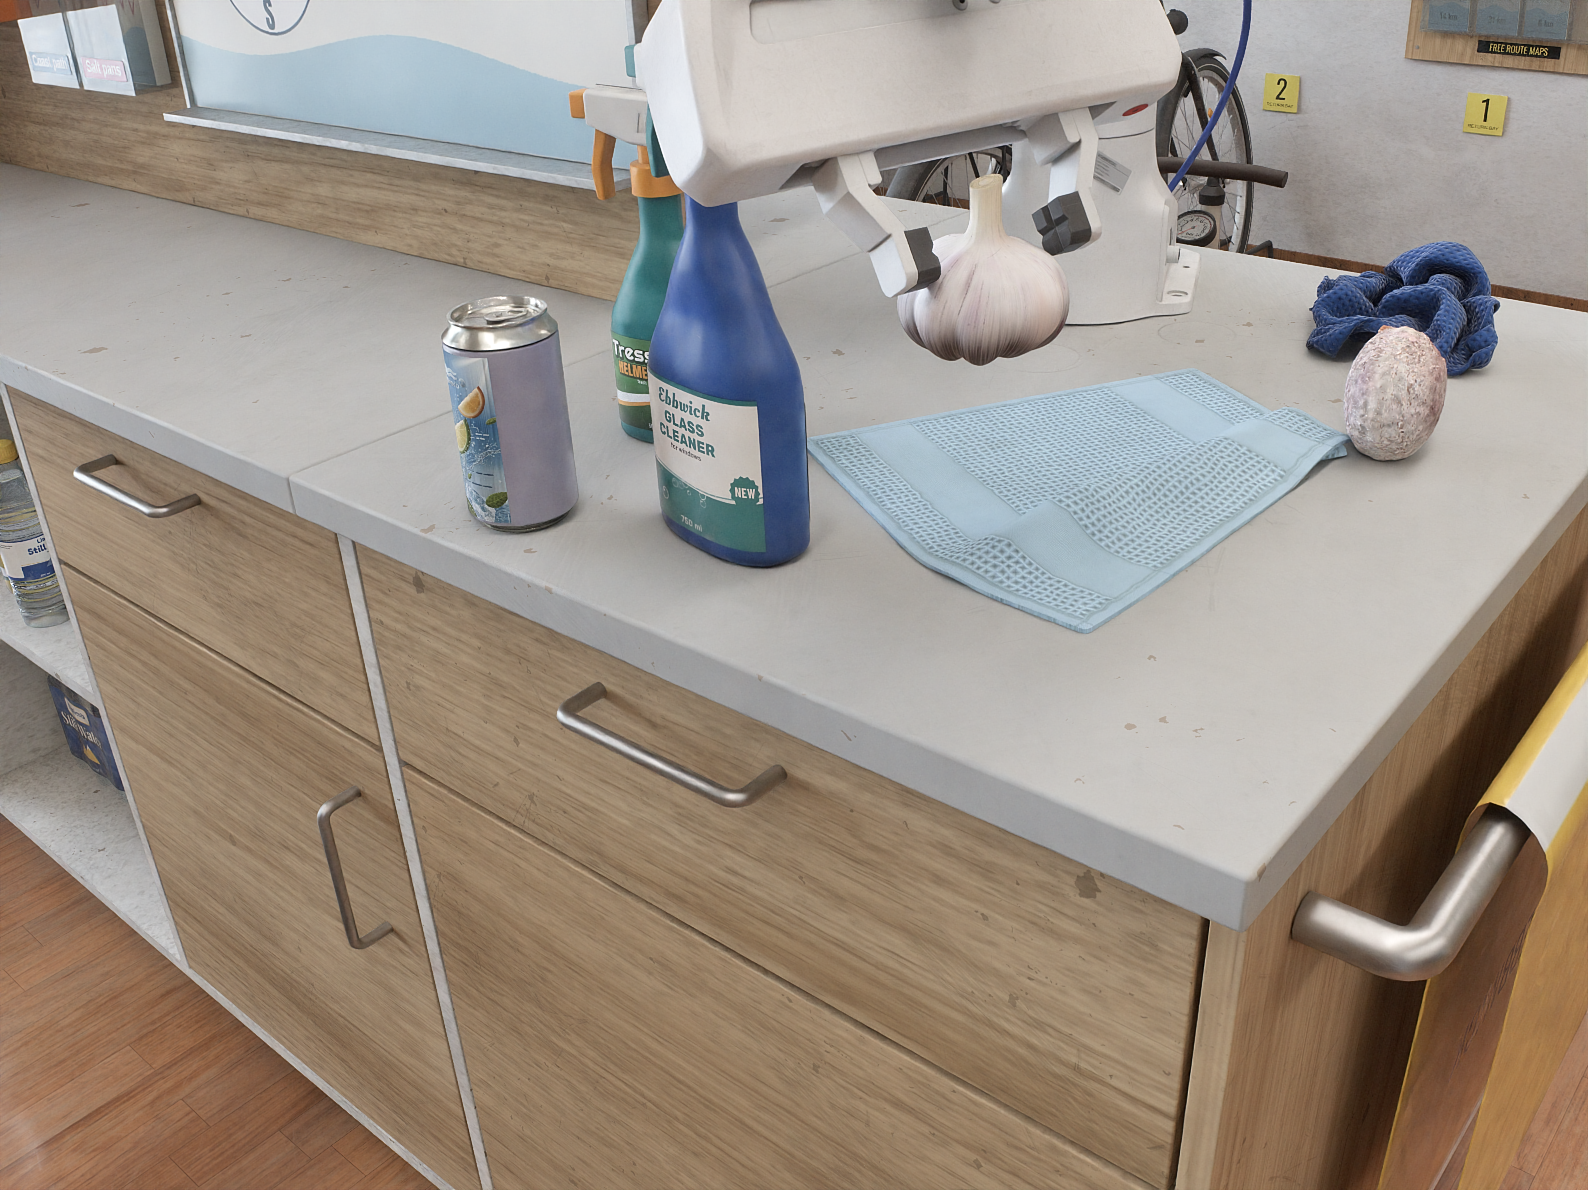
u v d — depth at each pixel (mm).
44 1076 1670
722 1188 1021
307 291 1332
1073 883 677
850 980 822
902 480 900
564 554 839
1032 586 774
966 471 908
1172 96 3568
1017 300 500
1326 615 740
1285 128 4002
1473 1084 1059
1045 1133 765
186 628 1261
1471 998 924
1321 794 613
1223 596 762
